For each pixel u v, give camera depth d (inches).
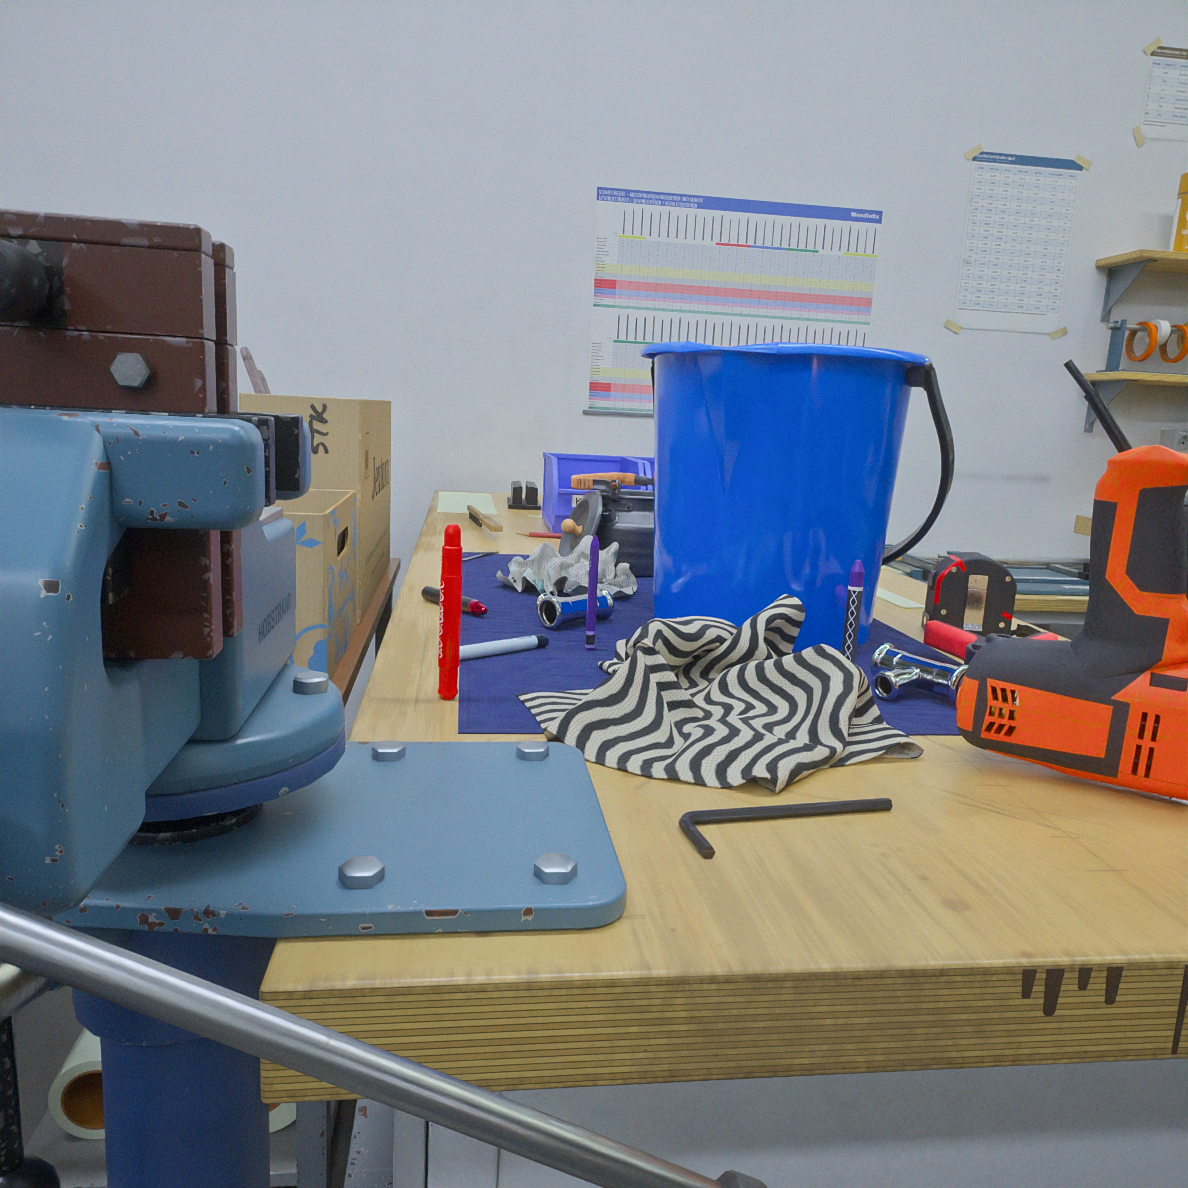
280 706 16.75
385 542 71.34
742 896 16.37
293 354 87.40
